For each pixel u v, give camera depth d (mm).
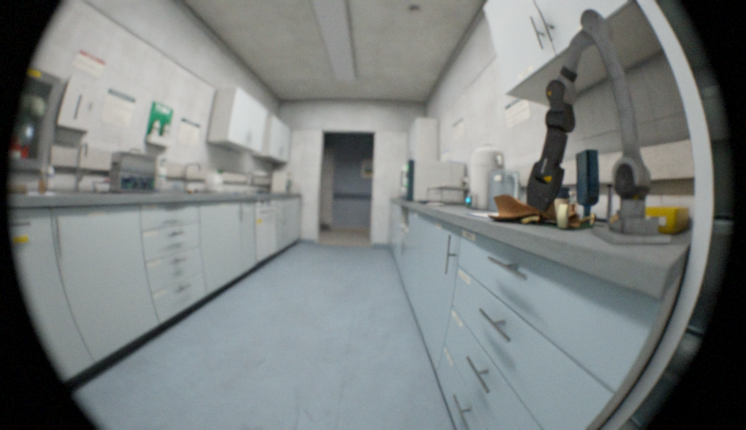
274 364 895
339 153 5526
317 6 1525
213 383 607
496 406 322
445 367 718
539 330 300
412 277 1642
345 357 1052
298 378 824
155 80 1102
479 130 1799
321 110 3883
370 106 3882
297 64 2629
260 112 2633
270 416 531
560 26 418
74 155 439
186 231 1167
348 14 1703
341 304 1742
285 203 3135
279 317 1407
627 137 212
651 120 286
